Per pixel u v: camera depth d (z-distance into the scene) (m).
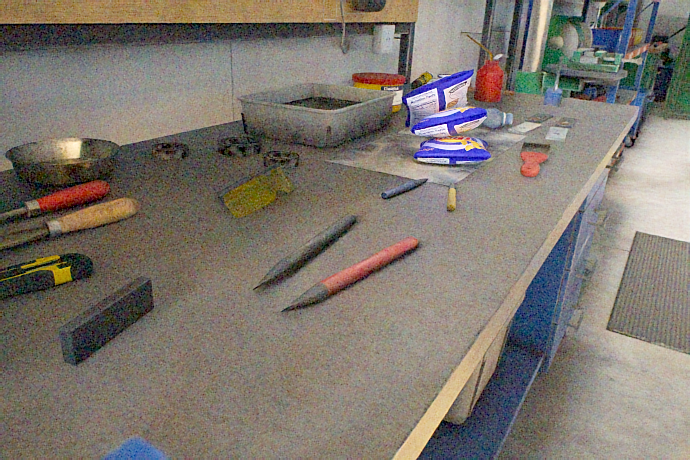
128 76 1.136
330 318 0.473
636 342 1.986
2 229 0.618
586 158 1.042
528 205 0.774
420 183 0.829
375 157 0.979
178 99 1.264
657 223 3.150
